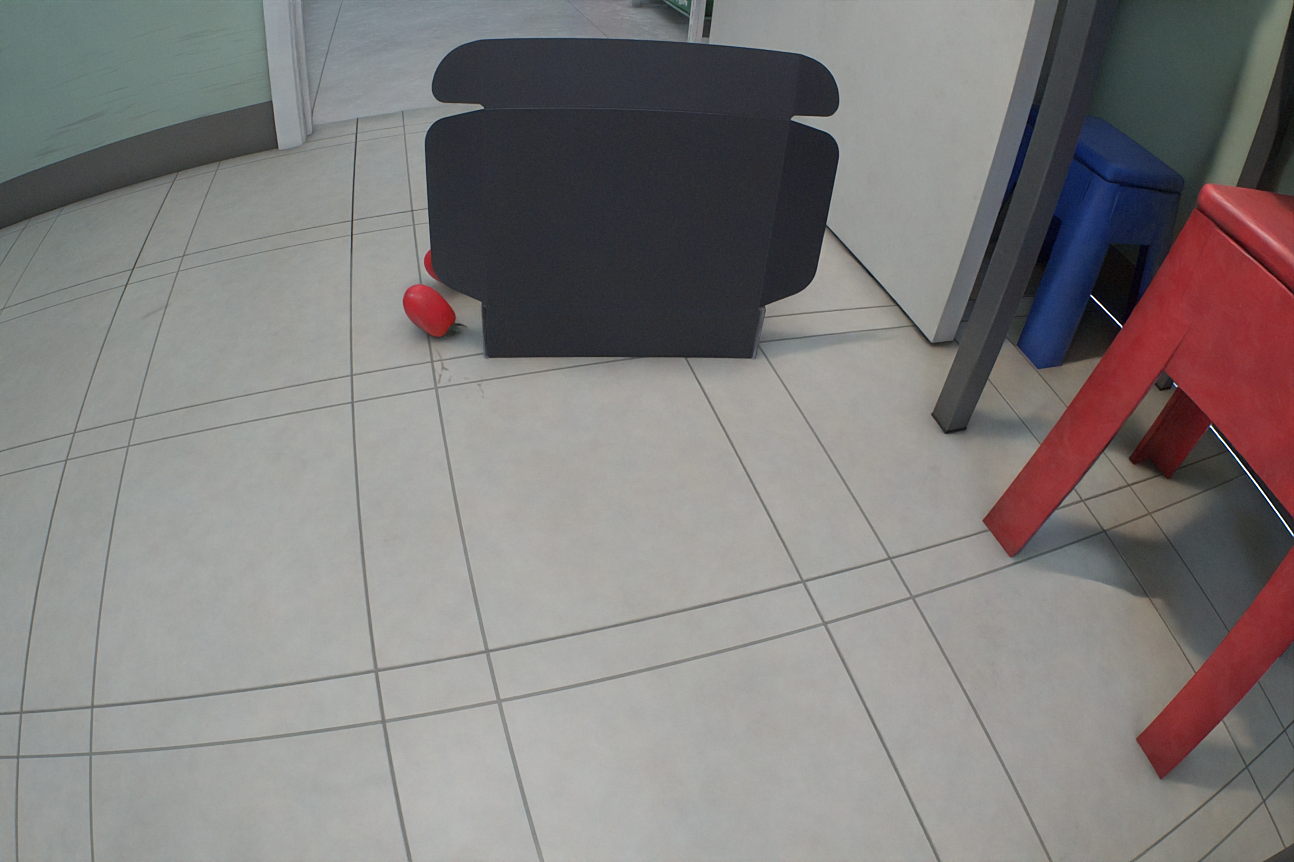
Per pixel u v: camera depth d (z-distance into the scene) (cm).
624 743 60.2
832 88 73.5
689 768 59.1
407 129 140.9
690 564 73.4
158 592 64.4
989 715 63.4
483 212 78.5
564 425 84.9
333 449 79.7
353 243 108.9
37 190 115.2
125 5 98.4
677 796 57.3
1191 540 80.3
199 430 79.8
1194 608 72.7
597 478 80.0
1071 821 55.6
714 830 55.4
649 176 77.6
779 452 84.7
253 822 50.9
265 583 67.0
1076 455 66.5
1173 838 53.2
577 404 87.4
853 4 97.4
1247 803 54.7
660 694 63.6
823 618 70.2
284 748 56.0
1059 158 62.9
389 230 111.9
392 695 61.0
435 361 91.0
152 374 85.9
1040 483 71.4
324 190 121.3
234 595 65.6
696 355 94.5
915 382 95.7
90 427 78.5
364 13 219.5
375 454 79.7
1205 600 73.6
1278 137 68.2
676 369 93.0
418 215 115.5
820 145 77.7
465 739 59.1
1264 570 77.4
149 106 116.1
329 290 100.1
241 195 120.4
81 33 97.4
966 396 85.3
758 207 81.1
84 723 53.1
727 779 58.6
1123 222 88.9
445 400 86.2
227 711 57.3
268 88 125.1
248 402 83.6
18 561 63.4
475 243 81.3
